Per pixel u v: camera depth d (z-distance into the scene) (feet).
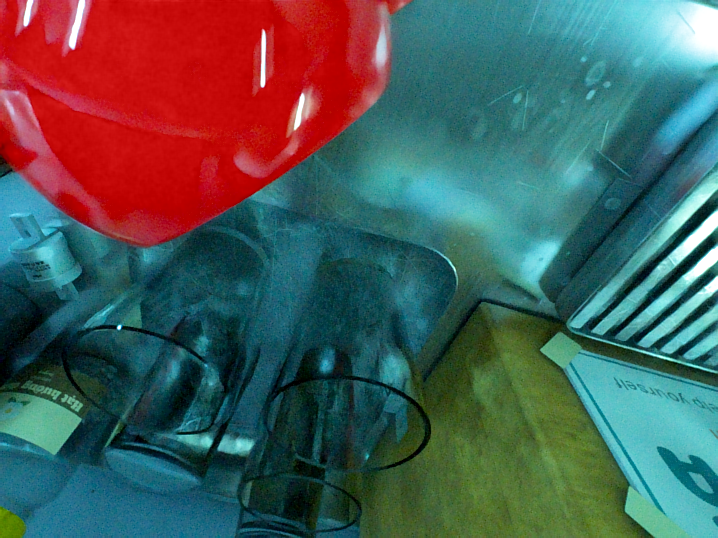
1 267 0.831
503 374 0.591
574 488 0.428
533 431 0.493
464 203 0.622
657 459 0.491
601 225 0.619
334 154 0.597
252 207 0.648
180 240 0.720
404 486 0.838
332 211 0.658
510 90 0.517
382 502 0.940
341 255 0.700
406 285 0.725
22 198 0.714
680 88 0.494
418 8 0.474
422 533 0.701
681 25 0.455
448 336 0.806
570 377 0.591
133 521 1.020
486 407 0.611
